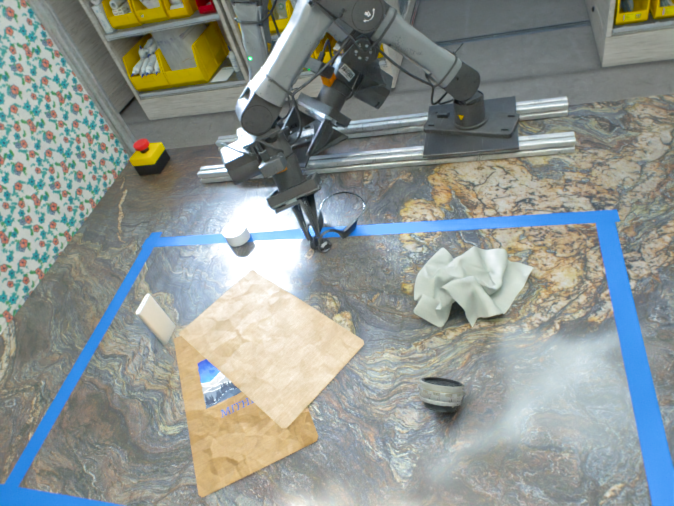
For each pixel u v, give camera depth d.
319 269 0.937
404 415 0.700
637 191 0.872
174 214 1.180
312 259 0.960
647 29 2.554
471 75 0.957
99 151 1.315
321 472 0.675
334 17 0.806
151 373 0.867
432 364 0.743
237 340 0.866
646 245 0.791
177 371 0.856
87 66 1.246
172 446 0.759
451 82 0.953
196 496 0.696
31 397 0.899
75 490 0.750
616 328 0.709
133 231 1.175
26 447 0.826
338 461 0.679
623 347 0.687
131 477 0.741
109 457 0.774
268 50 1.019
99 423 0.822
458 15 3.622
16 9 1.098
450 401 0.652
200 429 0.765
